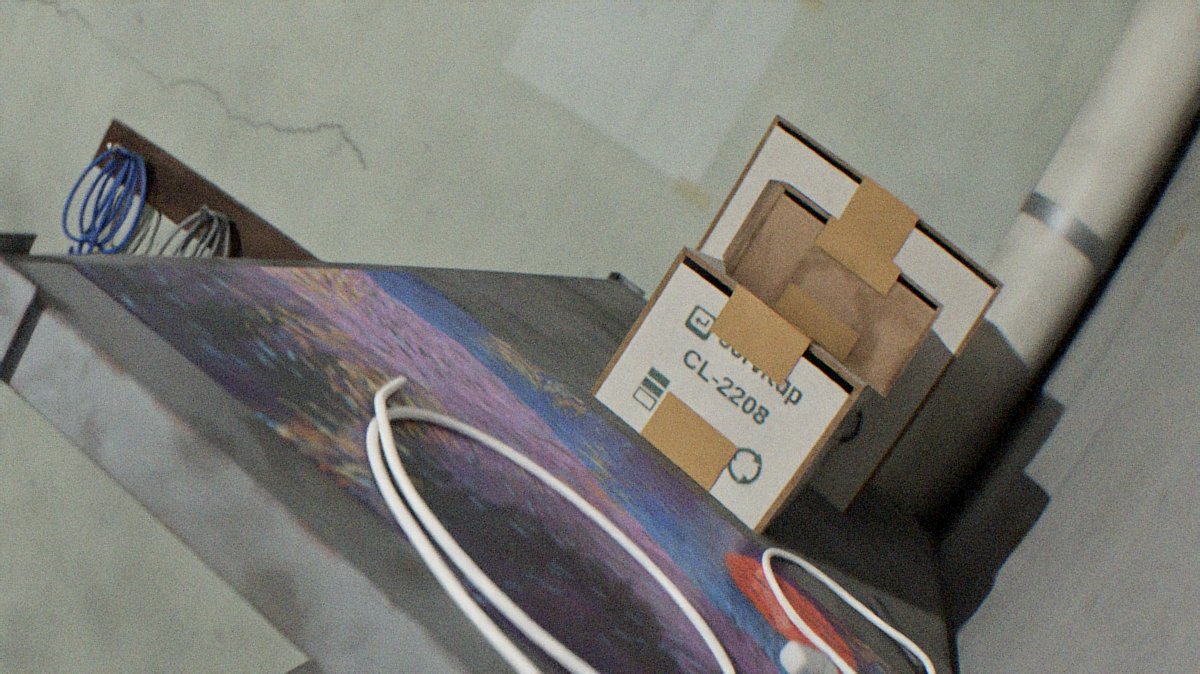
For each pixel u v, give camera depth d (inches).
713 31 41.97
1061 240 31.19
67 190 64.68
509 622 12.88
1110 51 31.14
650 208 45.27
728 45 41.69
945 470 35.54
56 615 69.59
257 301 18.08
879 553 26.92
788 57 40.13
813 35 39.24
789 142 27.62
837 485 28.37
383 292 22.08
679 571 17.16
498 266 50.19
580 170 46.98
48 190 65.50
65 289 15.19
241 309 17.43
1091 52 31.69
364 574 12.36
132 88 60.97
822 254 20.86
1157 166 28.67
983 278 25.84
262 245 57.05
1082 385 27.81
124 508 65.41
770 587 19.00
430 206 51.79
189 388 14.29
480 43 48.79
